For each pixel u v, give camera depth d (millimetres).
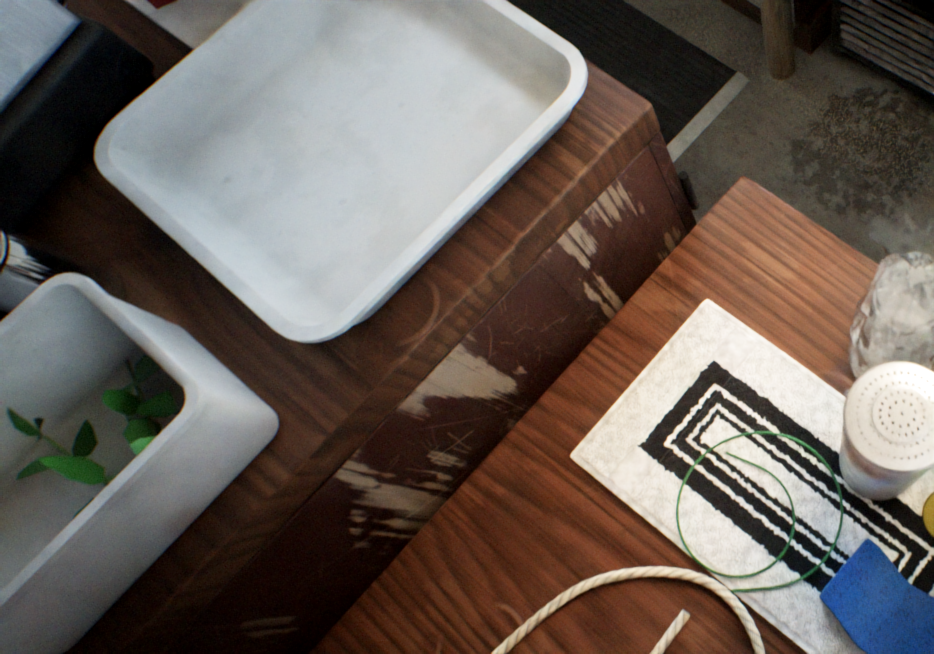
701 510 498
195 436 345
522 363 515
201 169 446
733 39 1430
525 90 452
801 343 536
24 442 386
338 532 457
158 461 336
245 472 389
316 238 427
